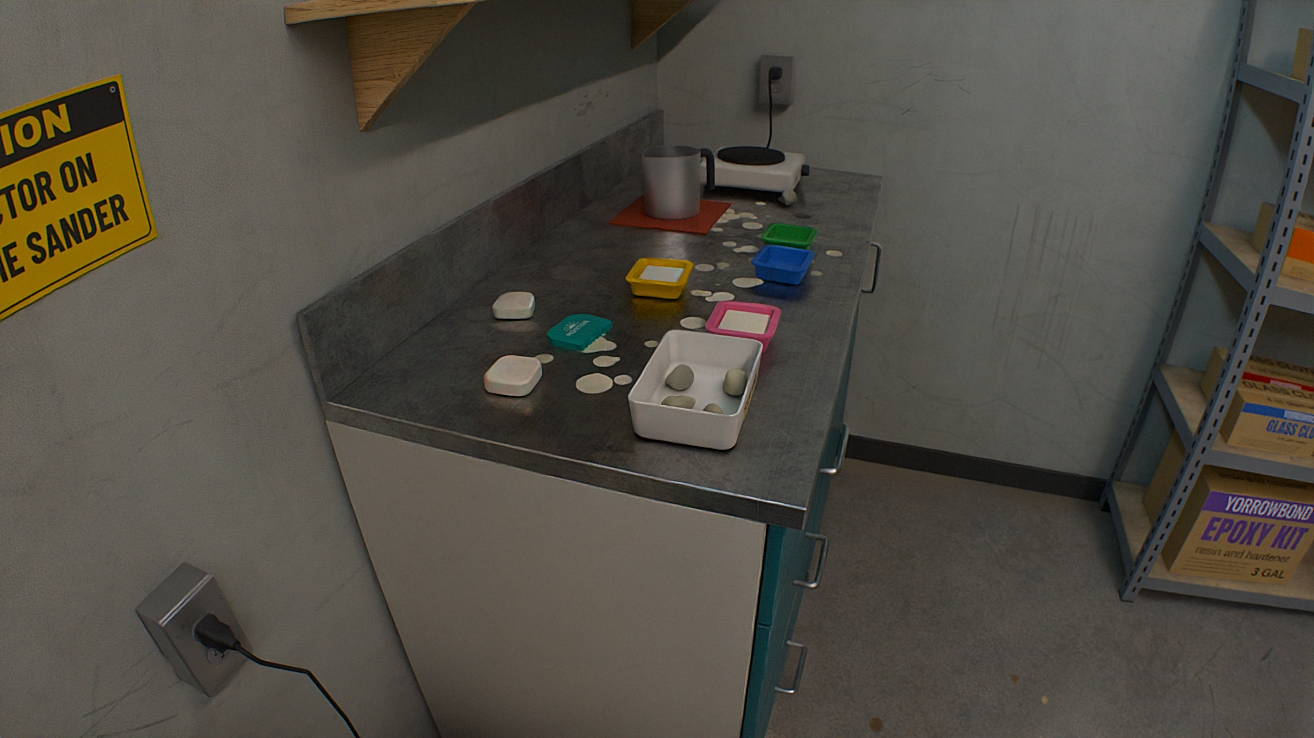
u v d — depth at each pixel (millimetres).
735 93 1761
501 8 1064
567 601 862
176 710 655
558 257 1218
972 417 2000
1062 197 1611
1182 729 1283
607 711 974
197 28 563
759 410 812
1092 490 1963
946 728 1372
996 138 1600
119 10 475
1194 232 1505
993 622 1615
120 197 528
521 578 869
